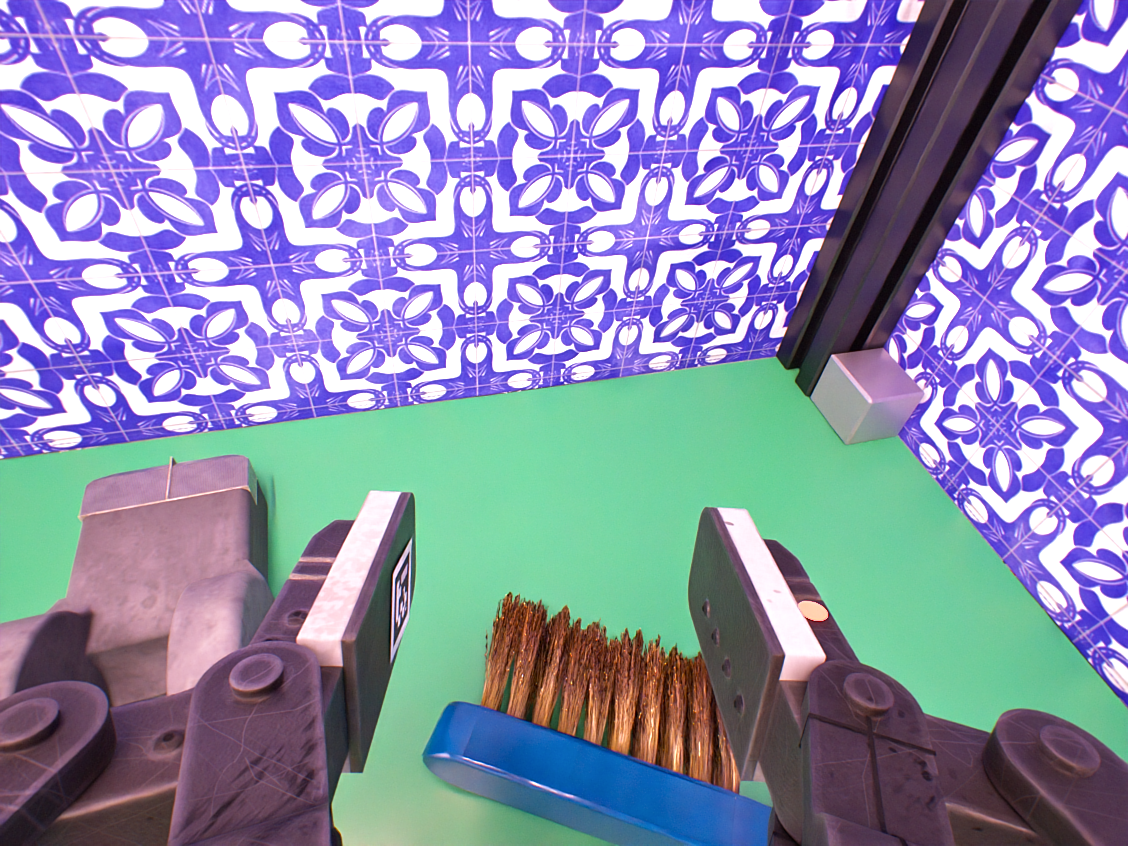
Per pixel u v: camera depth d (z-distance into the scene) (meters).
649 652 0.245
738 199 0.324
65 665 0.205
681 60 0.267
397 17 0.228
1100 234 0.260
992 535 0.327
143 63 0.218
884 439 0.375
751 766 0.087
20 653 0.185
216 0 0.211
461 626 0.274
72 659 0.209
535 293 0.330
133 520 0.255
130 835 0.063
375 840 0.219
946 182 0.307
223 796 0.057
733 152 0.304
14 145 0.225
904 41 0.289
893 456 0.366
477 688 0.257
